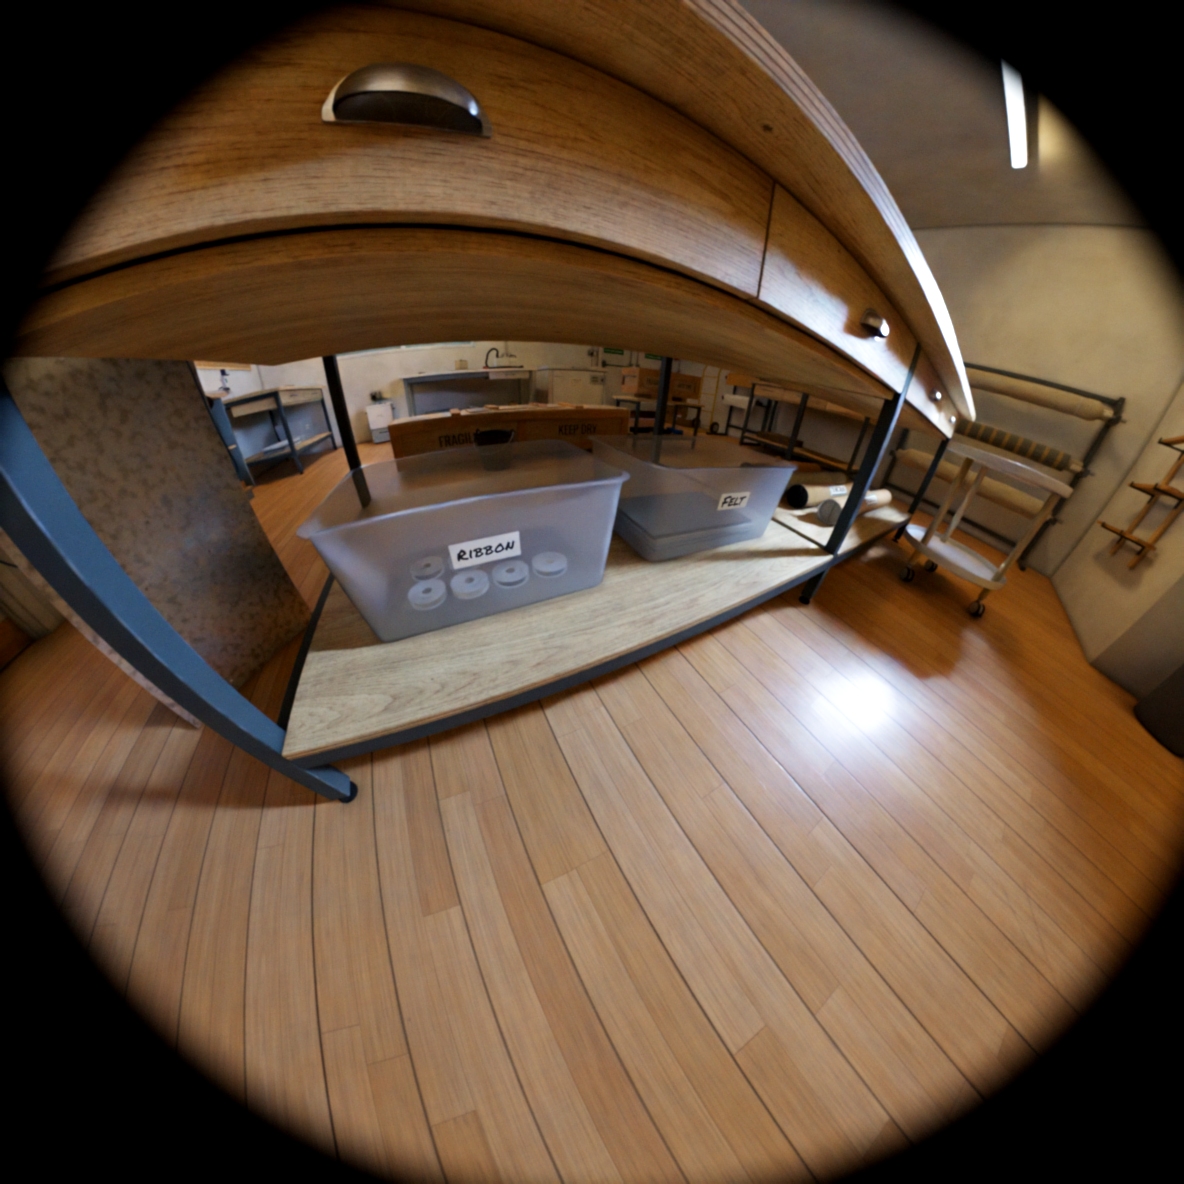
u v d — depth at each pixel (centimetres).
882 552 137.5
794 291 25.1
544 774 49.3
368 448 294.9
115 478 21.5
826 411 274.2
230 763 36.0
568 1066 14.9
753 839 39.8
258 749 24.2
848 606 95.3
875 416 123.3
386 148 7.4
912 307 31.5
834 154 11.3
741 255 20.5
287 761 27.5
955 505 204.5
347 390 287.1
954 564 88.0
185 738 35.7
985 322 130.3
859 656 75.1
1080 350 79.6
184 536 35.9
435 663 43.2
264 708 48.0
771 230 19.6
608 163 12.4
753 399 359.2
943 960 17.8
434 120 7.3
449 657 44.5
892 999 16.2
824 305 27.9
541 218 13.7
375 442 314.2
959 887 25.4
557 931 28.8
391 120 6.4
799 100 7.9
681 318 32.0
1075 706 48.3
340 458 260.0
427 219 11.6
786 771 49.7
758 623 86.5
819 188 15.7
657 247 17.8
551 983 23.1
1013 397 126.7
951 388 66.0
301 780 30.4
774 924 28.4
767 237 20.1
